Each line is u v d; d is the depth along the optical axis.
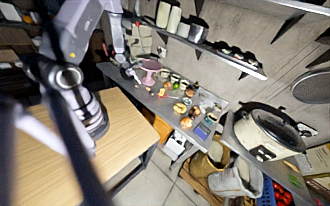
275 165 0.681
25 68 0.260
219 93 1.023
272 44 0.668
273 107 0.819
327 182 0.632
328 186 0.638
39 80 0.272
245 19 0.687
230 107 1.024
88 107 0.385
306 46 0.595
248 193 0.749
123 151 0.496
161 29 0.827
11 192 0.065
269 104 0.825
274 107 0.815
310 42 0.581
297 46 0.614
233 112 1.017
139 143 0.544
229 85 0.935
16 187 0.070
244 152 0.690
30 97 1.438
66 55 0.280
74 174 0.074
